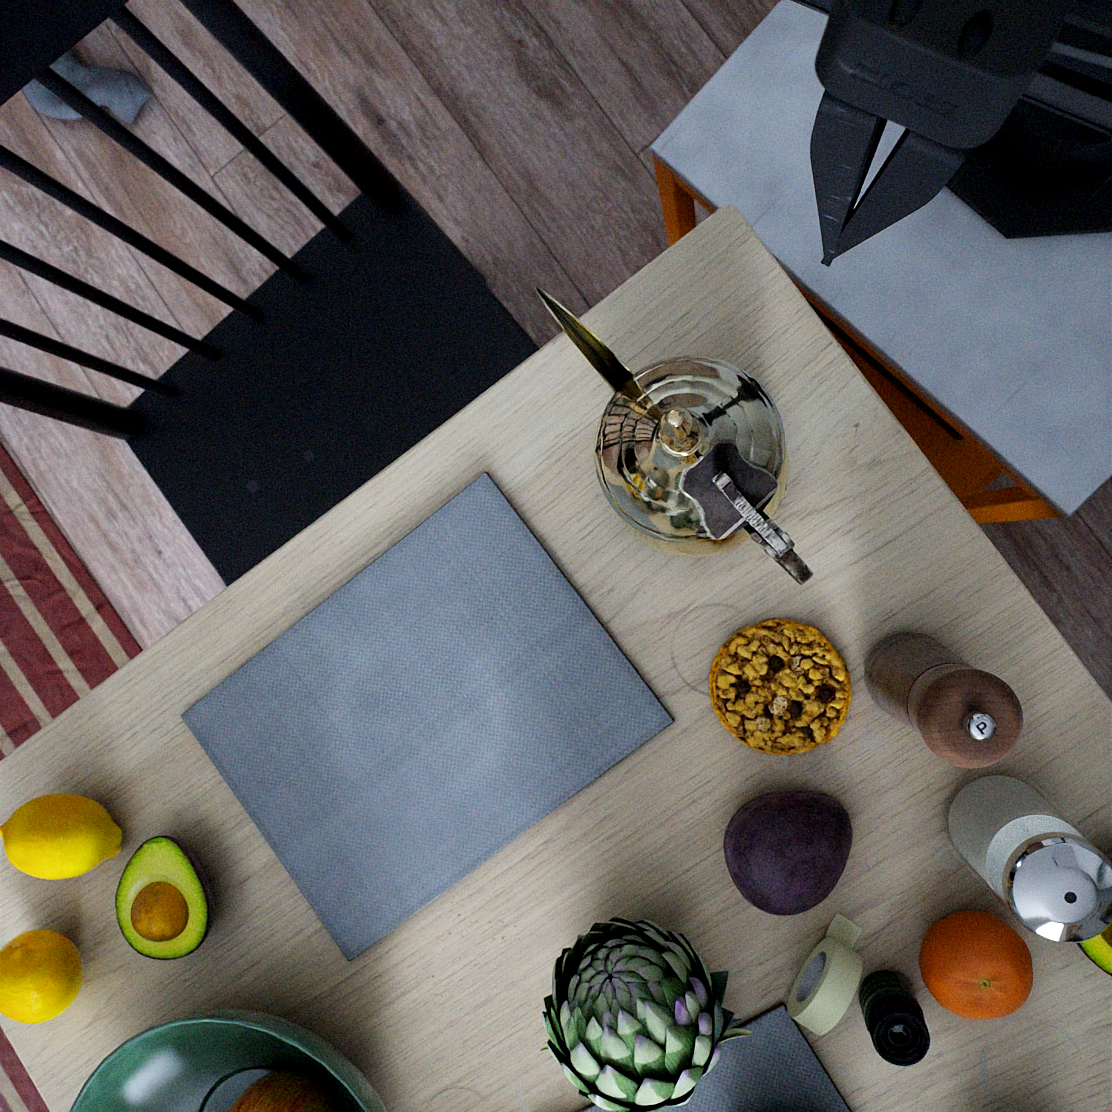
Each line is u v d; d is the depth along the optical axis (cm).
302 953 69.5
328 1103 66.0
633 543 64.8
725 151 81.5
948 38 20.5
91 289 84.1
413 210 97.2
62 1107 73.2
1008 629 60.5
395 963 68.2
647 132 138.0
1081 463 76.5
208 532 101.6
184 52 151.2
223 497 101.3
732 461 45.0
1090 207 75.4
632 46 138.3
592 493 65.3
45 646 156.0
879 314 79.3
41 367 156.3
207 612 70.6
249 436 100.7
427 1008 67.8
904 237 78.9
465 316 96.3
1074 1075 60.0
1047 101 29.0
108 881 72.3
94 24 64.7
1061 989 60.1
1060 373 76.8
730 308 63.5
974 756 45.3
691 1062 55.7
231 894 70.5
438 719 66.8
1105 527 127.3
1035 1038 60.4
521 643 65.7
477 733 66.3
